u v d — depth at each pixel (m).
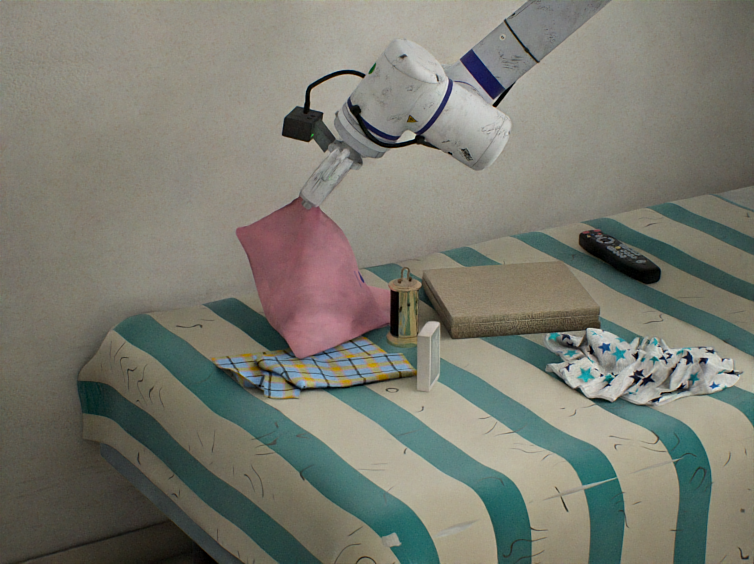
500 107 3.511
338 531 2.517
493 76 3.012
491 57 3.008
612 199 3.730
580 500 2.612
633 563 2.696
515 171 3.578
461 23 3.405
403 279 3.015
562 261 3.266
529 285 3.159
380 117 2.882
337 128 2.925
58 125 3.046
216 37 3.149
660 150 3.758
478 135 2.901
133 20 3.058
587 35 3.568
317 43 3.257
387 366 2.938
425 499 2.522
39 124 3.027
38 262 3.103
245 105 3.219
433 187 3.486
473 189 3.537
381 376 2.888
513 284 3.163
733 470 2.751
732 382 2.881
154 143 3.149
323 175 2.890
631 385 2.853
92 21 3.021
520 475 2.593
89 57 3.037
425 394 2.847
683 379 2.835
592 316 3.070
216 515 2.849
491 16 3.435
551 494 2.592
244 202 3.278
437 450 2.669
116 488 3.321
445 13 3.379
